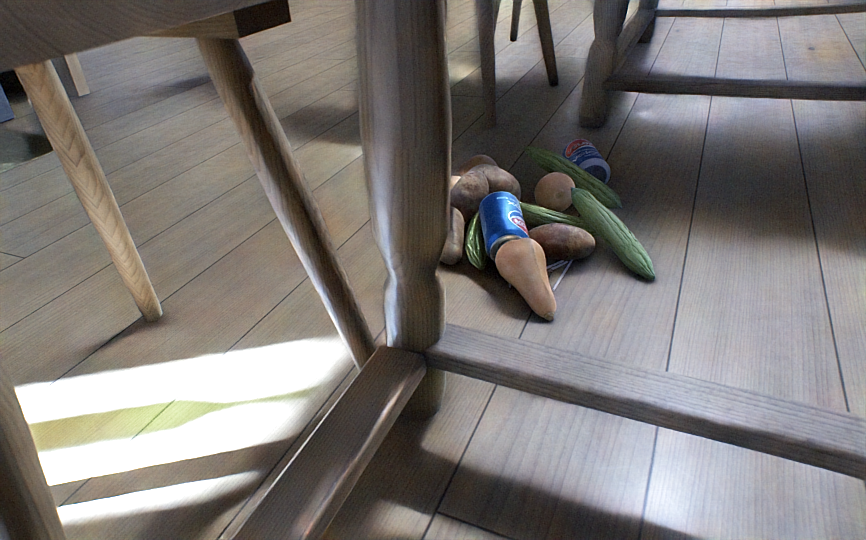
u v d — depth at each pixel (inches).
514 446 23.71
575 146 43.97
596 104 52.21
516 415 25.08
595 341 28.72
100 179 26.87
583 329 29.56
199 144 58.01
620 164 46.28
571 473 22.43
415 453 23.78
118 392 28.26
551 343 28.84
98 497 23.16
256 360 29.47
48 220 45.57
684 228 37.21
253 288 35.12
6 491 13.18
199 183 49.56
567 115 57.02
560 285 32.95
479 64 76.45
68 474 24.26
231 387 27.94
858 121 49.95
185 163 53.83
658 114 55.25
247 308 33.39
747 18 87.32
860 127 48.82
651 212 39.30
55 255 40.60
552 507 21.27
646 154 47.54
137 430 26.05
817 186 40.63
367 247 38.25
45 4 11.10
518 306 31.58
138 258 30.50
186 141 59.08
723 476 21.81
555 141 51.51
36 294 36.44
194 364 29.59
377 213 19.23
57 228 44.23
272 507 17.10
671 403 19.26
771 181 41.81
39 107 23.90
